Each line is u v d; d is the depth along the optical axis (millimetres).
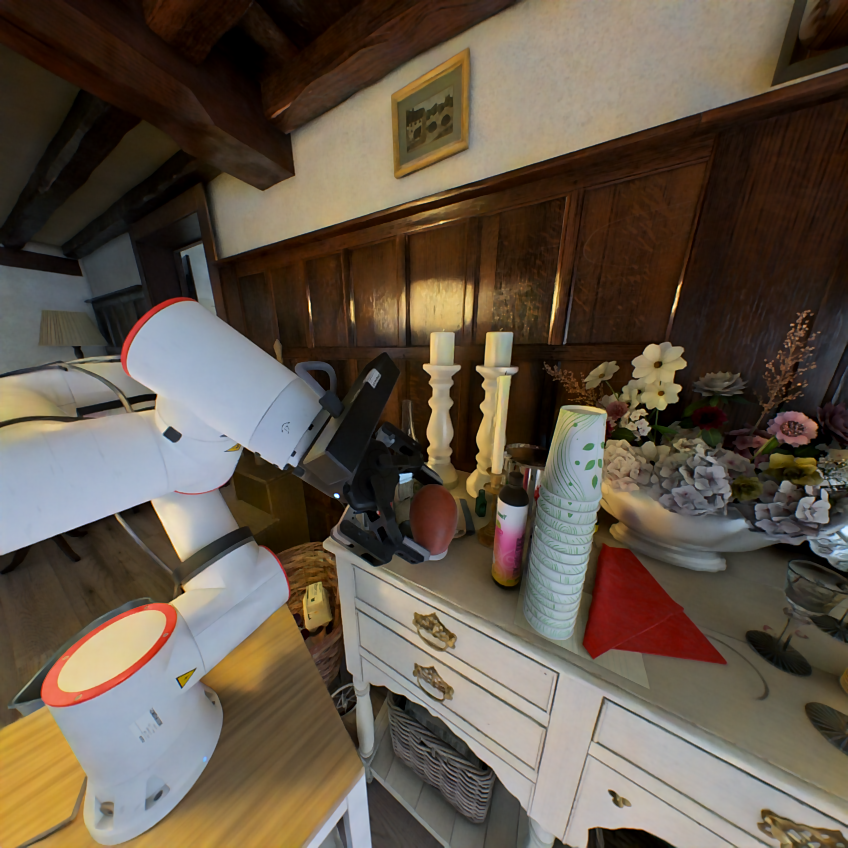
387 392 234
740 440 508
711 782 337
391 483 285
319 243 1111
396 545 254
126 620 366
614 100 622
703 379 516
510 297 813
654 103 593
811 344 546
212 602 402
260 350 237
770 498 398
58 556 1782
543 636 414
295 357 1367
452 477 836
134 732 318
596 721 402
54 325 2387
